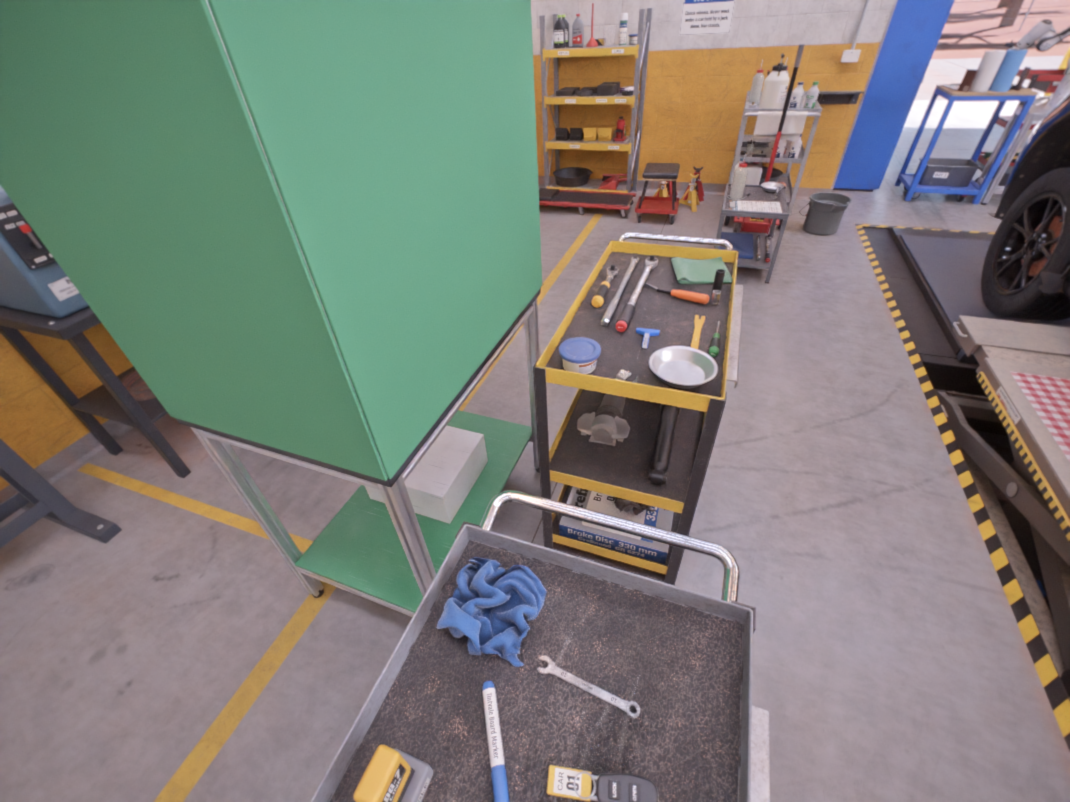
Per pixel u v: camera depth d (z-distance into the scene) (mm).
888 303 2951
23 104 624
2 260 1506
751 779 539
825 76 3933
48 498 1841
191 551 1813
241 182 569
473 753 562
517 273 1288
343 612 1594
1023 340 2089
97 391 2126
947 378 2511
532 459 2089
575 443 1453
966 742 1233
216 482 2083
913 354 2532
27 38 553
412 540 1062
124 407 1847
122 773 1278
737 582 682
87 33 518
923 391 2299
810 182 4426
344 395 771
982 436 2452
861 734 1258
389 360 825
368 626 1552
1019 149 5417
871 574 1598
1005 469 1818
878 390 2323
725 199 3202
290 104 550
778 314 2920
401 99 724
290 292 661
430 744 571
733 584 679
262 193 568
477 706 600
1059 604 1532
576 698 601
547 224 4350
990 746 1224
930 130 6333
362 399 777
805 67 3942
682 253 1599
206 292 734
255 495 1304
